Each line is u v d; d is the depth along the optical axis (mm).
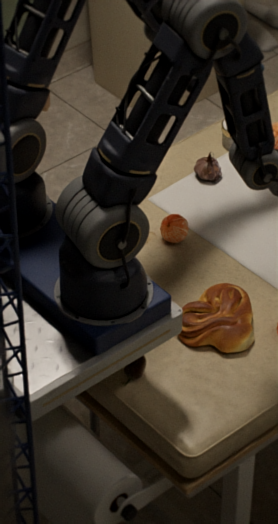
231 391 2503
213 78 4319
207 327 2566
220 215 2856
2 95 1764
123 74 4258
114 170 2181
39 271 2402
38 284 2378
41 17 2327
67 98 4349
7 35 2364
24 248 2446
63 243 2313
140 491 2469
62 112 4295
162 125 2171
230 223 2838
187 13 2078
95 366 2300
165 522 2896
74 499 2479
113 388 2515
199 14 2059
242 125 2253
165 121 2170
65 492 2496
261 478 3246
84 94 4365
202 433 2431
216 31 2082
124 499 2461
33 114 2387
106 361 2313
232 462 2490
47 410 2275
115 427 2541
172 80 2113
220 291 2620
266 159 2313
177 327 2399
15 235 1909
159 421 2453
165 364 2552
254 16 4694
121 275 2271
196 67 2120
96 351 2301
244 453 2503
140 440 2517
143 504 2492
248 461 2561
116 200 2195
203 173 2914
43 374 2279
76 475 2471
